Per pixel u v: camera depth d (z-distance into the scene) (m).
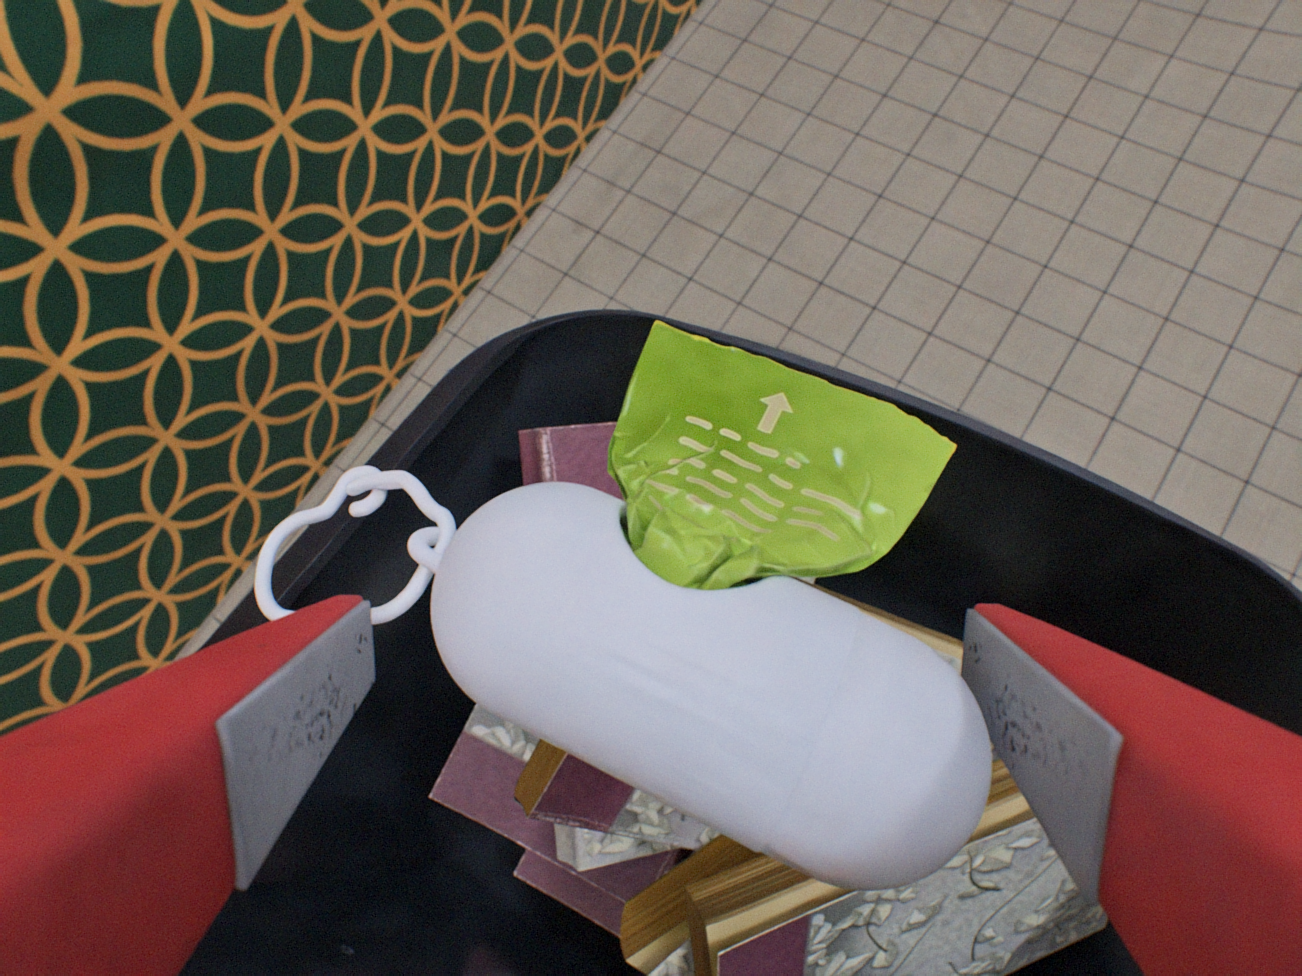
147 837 0.078
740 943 0.254
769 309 0.565
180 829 0.083
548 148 0.594
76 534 0.422
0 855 0.065
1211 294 0.533
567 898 0.406
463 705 0.435
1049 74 0.607
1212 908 0.074
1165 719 0.090
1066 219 0.563
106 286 0.373
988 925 0.315
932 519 0.386
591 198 0.614
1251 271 0.535
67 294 0.360
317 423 0.531
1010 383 0.527
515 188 0.584
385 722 0.386
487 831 0.459
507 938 0.384
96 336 0.380
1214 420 0.504
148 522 0.457
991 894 0.302
